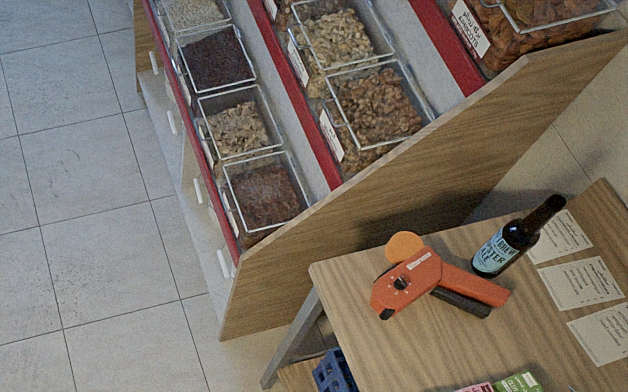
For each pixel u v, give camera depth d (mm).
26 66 2496
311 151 1424
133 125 2375
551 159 1297
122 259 2143
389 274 1132
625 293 1153
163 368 1981
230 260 2016
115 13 2606
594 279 1164
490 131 1228
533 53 1059
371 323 1134
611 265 1176
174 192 2252
